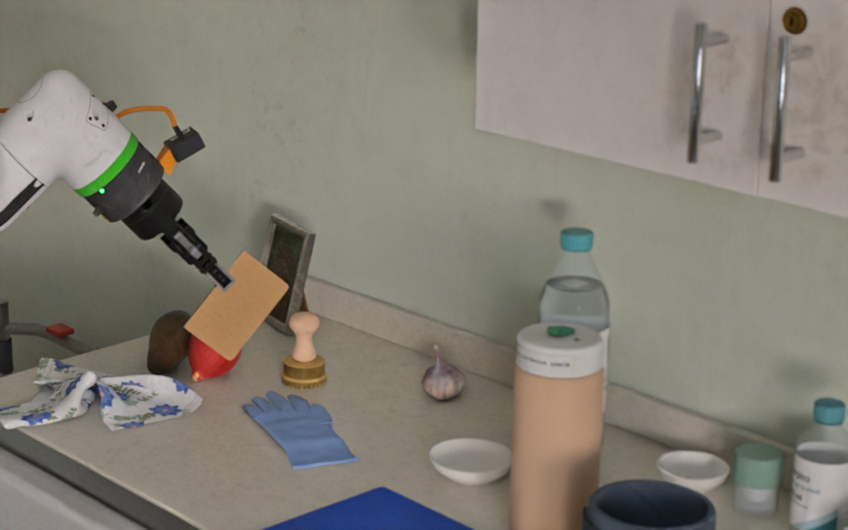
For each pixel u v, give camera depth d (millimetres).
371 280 2699
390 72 2579
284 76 2761
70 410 2428
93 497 2380
